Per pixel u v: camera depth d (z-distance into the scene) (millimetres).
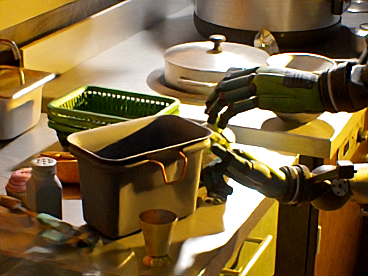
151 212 1407
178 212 1527
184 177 1507
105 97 1898
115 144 1525
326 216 2043
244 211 1574
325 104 1245
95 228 1491
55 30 2327
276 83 1265
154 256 1389
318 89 1246
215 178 1447
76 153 1449
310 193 1506
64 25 2366
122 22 2551
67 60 2295
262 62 2178
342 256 2297
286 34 2511
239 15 2516
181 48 2251
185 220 1537
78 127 1771
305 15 2512
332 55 2483
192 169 1510
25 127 1889
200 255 1425
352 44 2489
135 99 1867
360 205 2429
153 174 1460
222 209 1579
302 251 2002
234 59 2161
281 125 1970
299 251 2005
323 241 2054
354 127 2174
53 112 1776
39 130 1912
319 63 1999
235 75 1317
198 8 2635
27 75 1924
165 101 1843
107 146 1517
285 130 1942
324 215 2022
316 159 1944
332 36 2606
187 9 2943
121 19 2543
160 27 2723
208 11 2583
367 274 2717
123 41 2570
